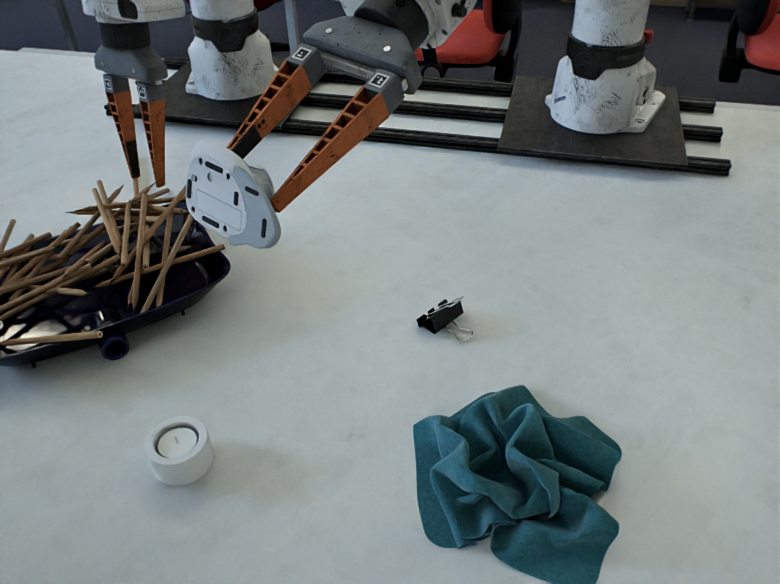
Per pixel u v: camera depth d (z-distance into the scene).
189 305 0.859
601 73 1.109
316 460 0.698
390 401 0.756
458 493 0.658
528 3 4.316
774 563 0.604
